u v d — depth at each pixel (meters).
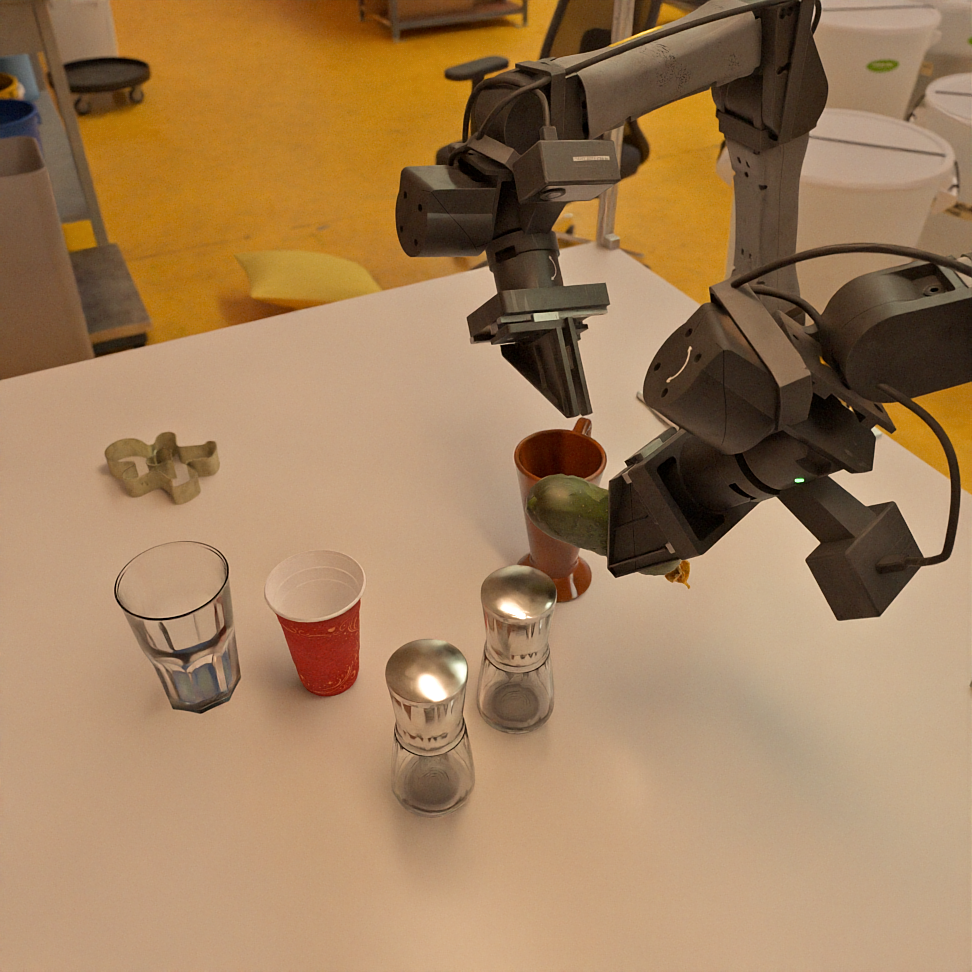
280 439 1.087
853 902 0.663
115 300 2.927
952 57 3.775
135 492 1.002
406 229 0.771
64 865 0.684
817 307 2.478
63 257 2.315
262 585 0.905
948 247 2.822
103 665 0.829
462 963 0.631
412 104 4.747
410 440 1.086
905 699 0.801
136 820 0.712
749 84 0.836
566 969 0.628
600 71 0.740
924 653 0.840
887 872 0.681
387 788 0.734
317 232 3.571
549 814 0.717
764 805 0.723
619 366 1.210
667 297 1.353
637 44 0.725
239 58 5.385
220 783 0.737
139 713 0.789
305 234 3.556
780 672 0.823
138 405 1.140
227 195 3.846
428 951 0.637
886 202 2.281
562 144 0.698
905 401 0.534
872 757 0.756
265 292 2.810
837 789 0.733
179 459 1.053
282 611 0.777
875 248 0.493
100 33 4.947
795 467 0.569
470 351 1.238
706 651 0.842
